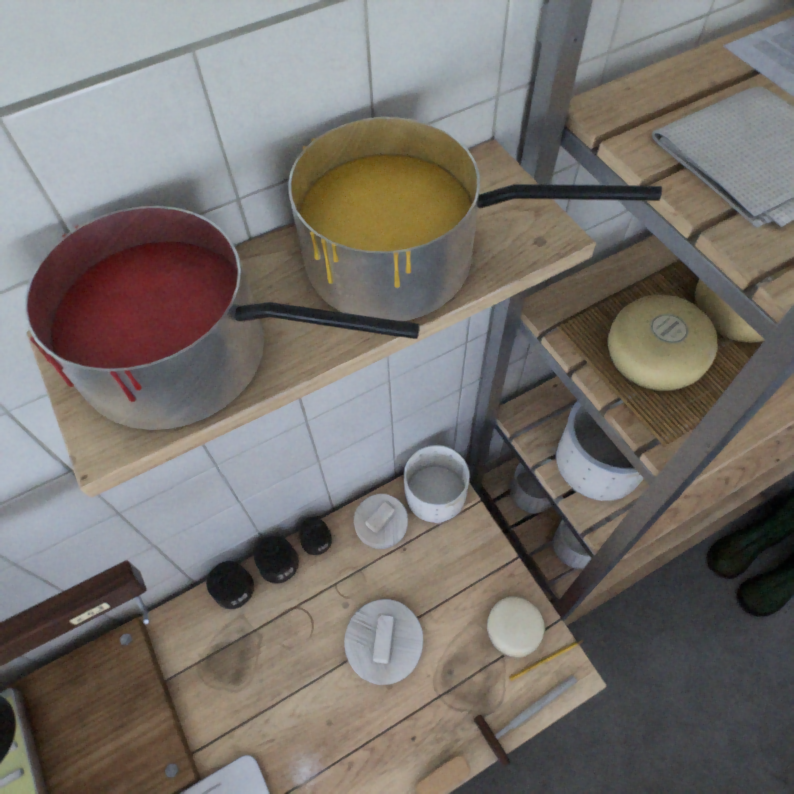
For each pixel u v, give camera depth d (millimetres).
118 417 556
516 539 1586
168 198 602
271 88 571
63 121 503
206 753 1132
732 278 626
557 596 1506
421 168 649
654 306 944
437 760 1120
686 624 1944
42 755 1102
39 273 540
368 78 614
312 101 601
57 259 556
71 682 1160
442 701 1166
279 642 1220
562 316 1026
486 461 1513
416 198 629
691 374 904
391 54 606
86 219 577
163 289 577
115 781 1081
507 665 1193
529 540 1564
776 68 763
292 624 1236
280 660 1205
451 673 1188
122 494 932
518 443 1305
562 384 1372
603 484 1182
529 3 641
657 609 1967
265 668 1198
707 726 1807
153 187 586
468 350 1132
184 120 553
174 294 574
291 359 609
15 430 729
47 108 490
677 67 767
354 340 619
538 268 658
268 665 1201
